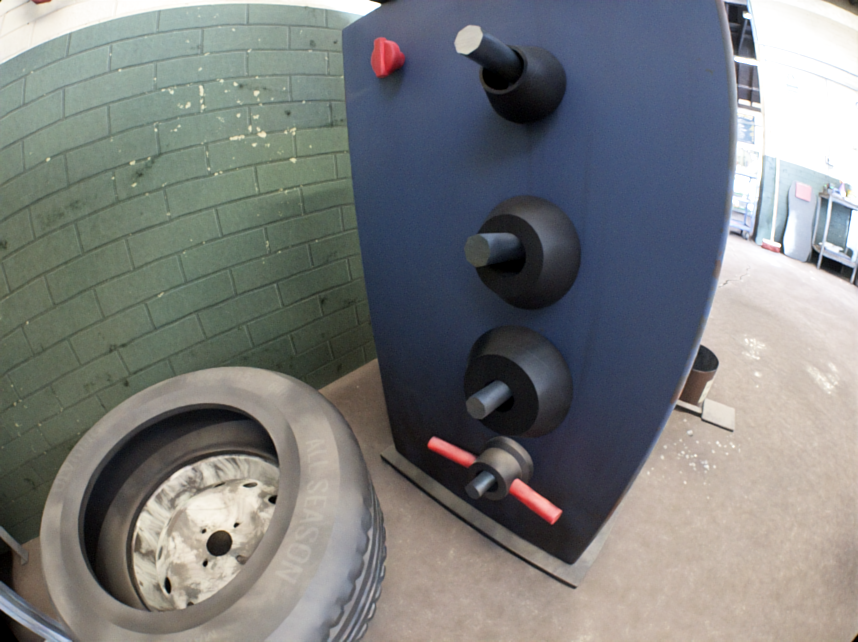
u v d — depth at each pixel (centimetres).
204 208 58.0
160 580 27.5
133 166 42.5
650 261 21.9
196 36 40.1
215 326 67.2
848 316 94.9
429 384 50.1
